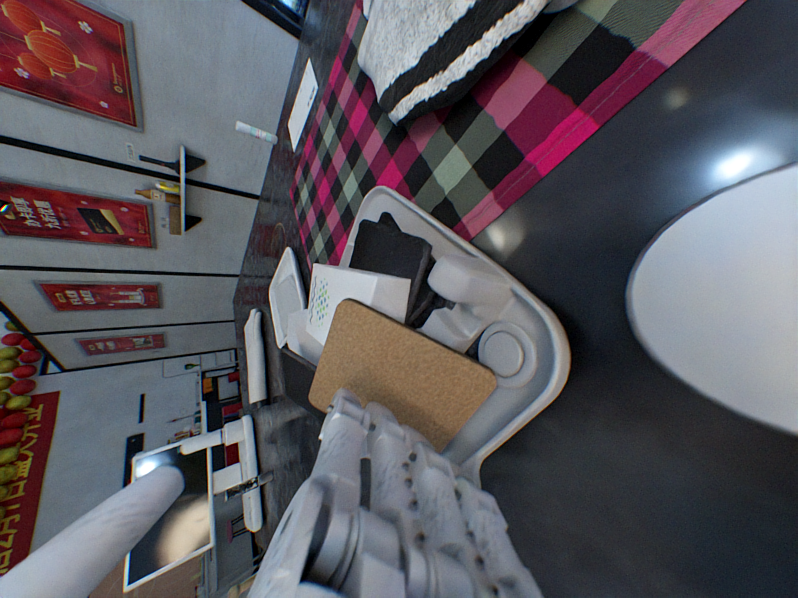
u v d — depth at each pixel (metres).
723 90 0.089
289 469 0.450
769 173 0.057
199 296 2.700
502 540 0.080
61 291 2.040
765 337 0.058
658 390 0.101
